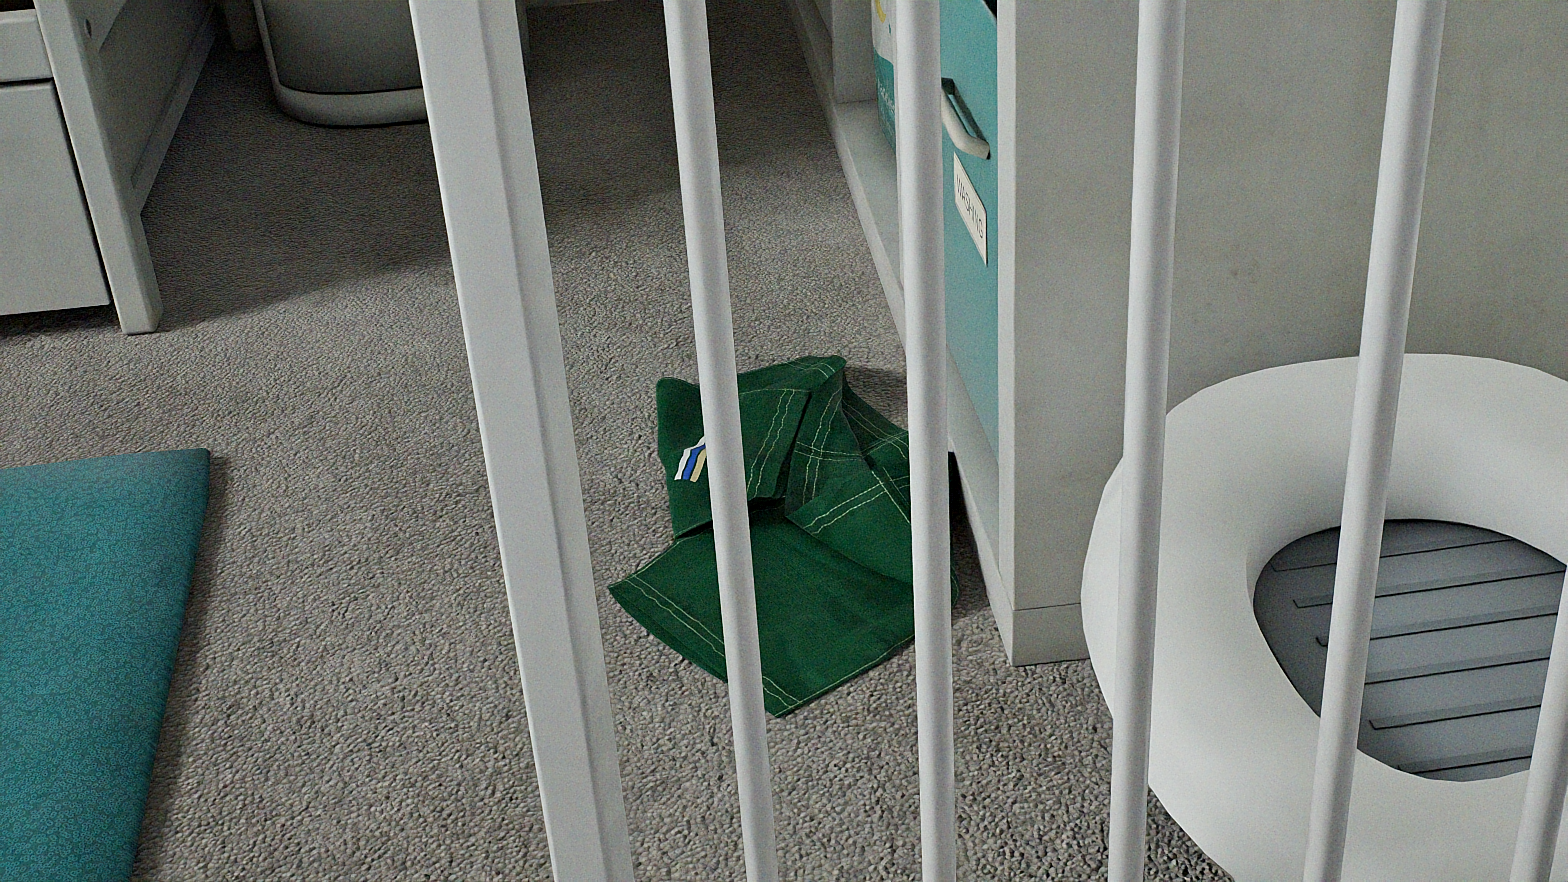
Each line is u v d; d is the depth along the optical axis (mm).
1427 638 826
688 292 1461
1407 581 861
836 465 1225
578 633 598
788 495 1190
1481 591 851
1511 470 872
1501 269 957
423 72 506
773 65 1861
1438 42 457
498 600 1136
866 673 1057
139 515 1220
